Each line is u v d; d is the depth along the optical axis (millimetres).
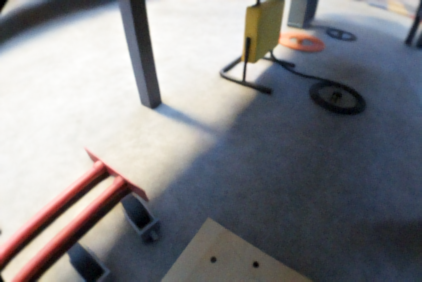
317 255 304
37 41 926
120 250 301
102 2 1481
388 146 471
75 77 657
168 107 549
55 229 314
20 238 282
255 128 501
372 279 277
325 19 1239
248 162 427
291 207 359
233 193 376
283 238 322
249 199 368
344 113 547
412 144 478
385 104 597
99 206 330
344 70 740
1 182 367
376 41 1015
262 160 431
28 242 294
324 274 285
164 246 309
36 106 545
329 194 379
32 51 836
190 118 520
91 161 416
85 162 414
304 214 351
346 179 403
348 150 458
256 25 527
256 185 389
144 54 456
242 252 289
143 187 379
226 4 1390
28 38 974
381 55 878
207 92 605
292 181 397
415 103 612
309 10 1036
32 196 352
